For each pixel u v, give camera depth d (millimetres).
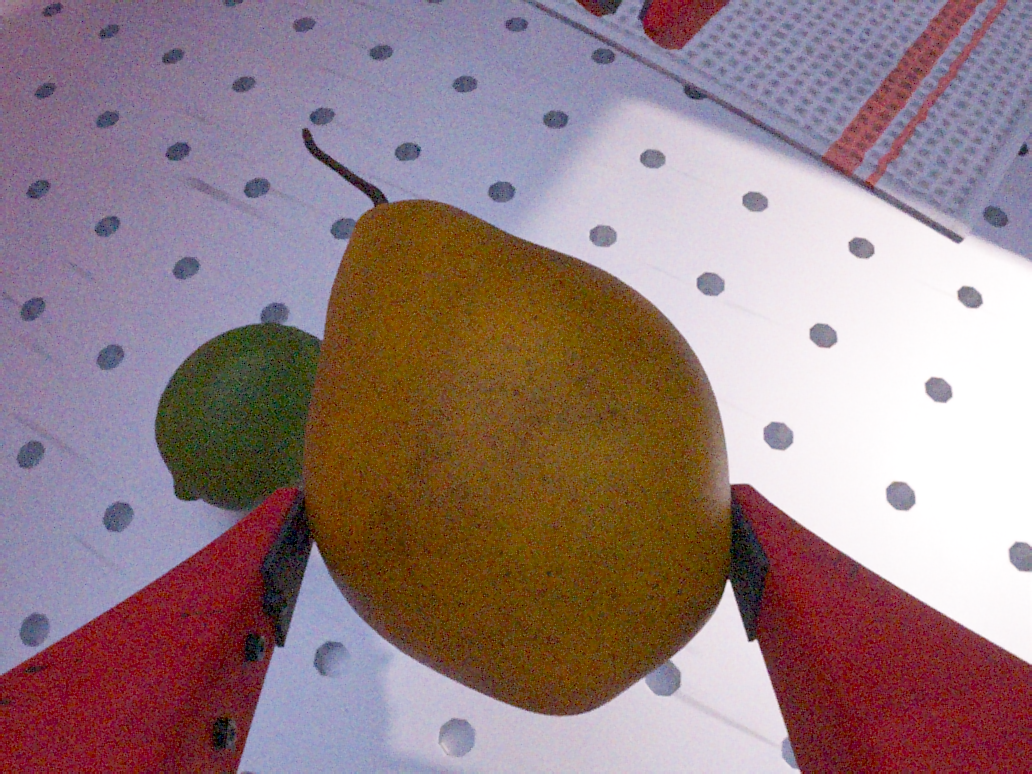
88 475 304
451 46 403
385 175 366
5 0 438
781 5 410
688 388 104
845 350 321
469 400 96
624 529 96
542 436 94
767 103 377
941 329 324
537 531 94
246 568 103
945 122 371
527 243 117
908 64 389
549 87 388
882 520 289
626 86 388
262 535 111
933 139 367
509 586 96
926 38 398
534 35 405
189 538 292
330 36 409
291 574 114
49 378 323
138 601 95
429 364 99
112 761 71
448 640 102
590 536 95
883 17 406
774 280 336
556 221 352
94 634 89
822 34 399
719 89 382
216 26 417
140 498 299
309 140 152
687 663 269
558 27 408
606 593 97
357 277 120
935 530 287
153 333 331
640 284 336
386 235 122
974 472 296
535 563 95
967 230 343
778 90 381
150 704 78
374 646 274
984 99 379
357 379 105
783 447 316
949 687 79
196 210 360
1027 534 285
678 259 342
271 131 380
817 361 319
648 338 103
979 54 393
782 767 253
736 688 265
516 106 383
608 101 383
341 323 116
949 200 350
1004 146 365
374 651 273
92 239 355
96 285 343
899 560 282
